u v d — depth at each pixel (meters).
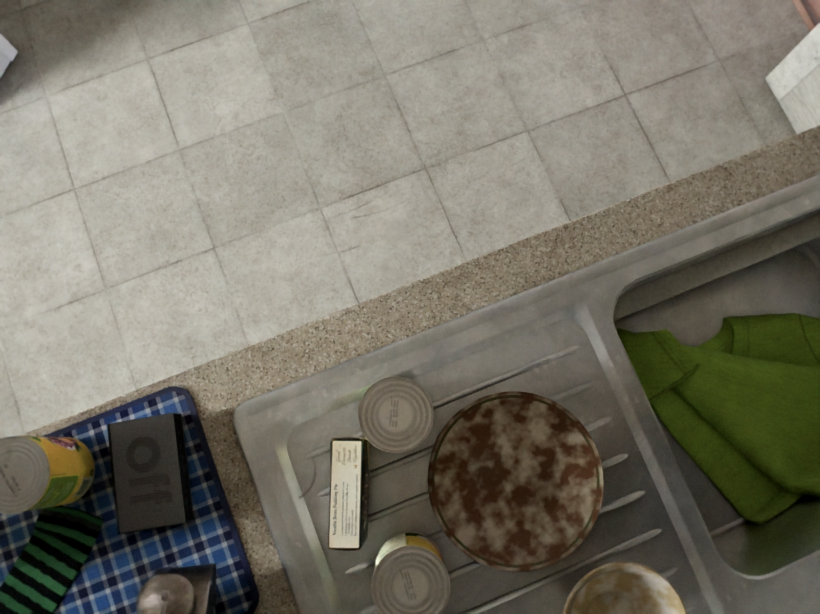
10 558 0.726
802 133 0.833
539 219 1.753
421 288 0.791
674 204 0.813
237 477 0.747
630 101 1.822
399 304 0.787
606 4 1.883
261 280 1.718
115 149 1.790
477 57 1.847
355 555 0.734
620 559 0.733
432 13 1.875
